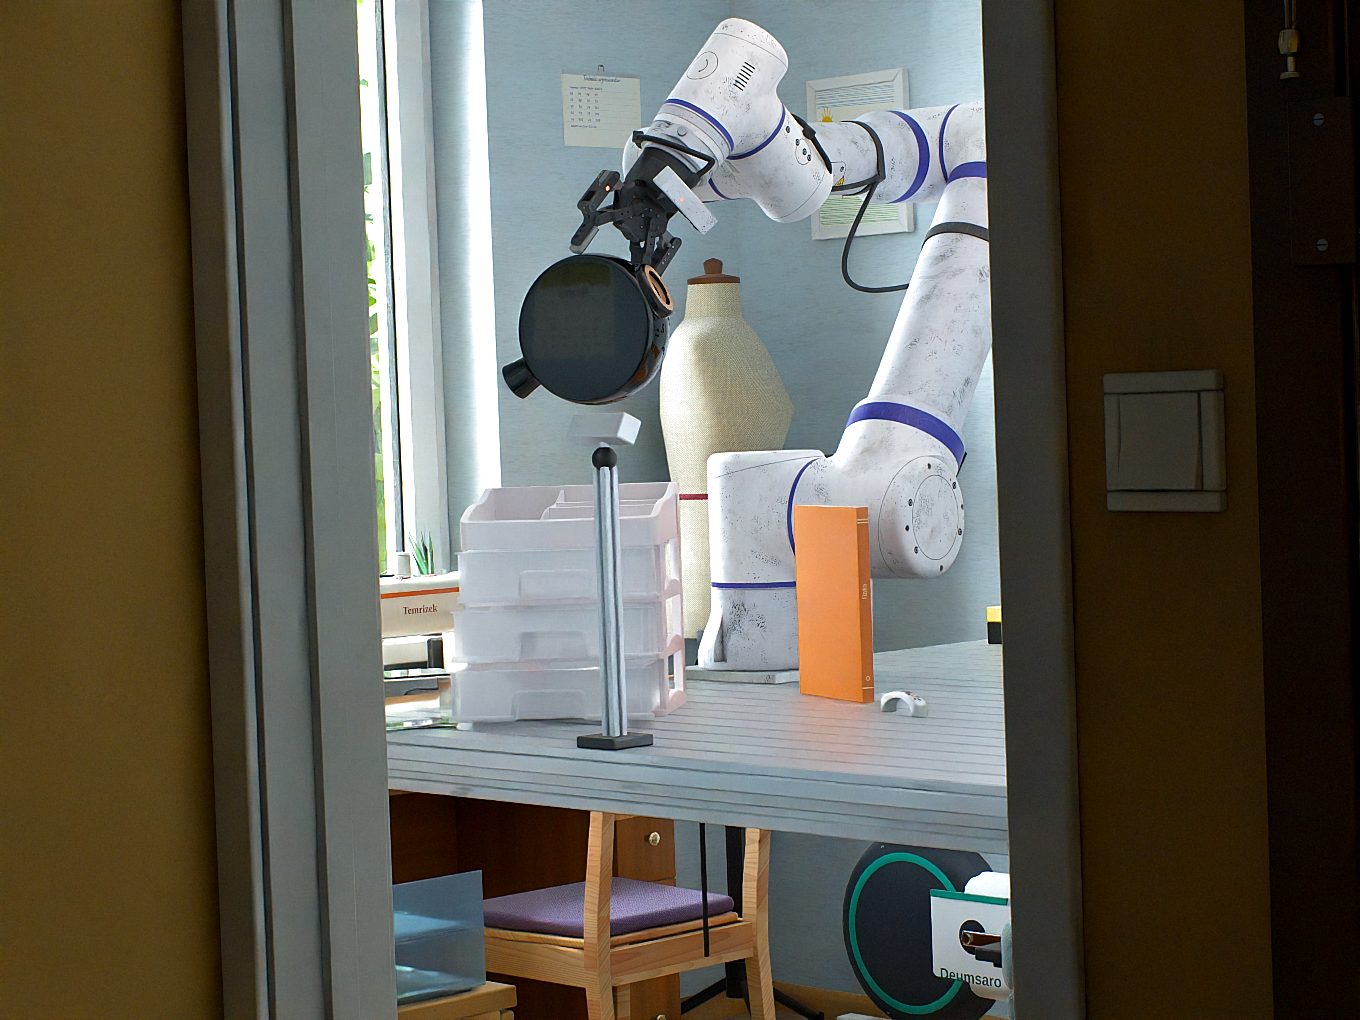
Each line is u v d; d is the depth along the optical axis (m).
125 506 2.413
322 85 2.474
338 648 2.471
